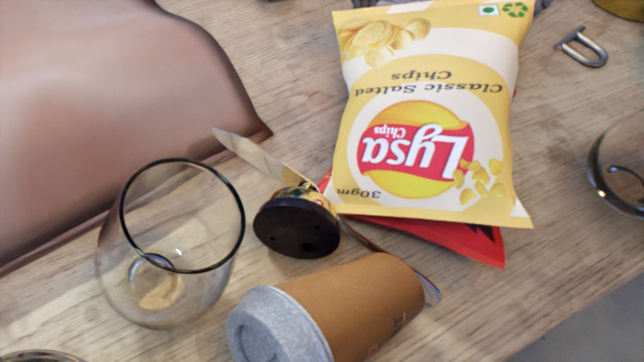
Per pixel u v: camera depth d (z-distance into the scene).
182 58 0.450
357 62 0.378
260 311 0.322
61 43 0.476
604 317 1.170
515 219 0.340
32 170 0.392
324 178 0.413
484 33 0.340
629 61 0.528
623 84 0.512
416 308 0.351
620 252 0.422
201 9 0.542
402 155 0.367
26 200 0.390
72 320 0.379
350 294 0.332
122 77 0.427
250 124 0.457
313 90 0.494
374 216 0.400
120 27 0.490
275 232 0.395
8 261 0.386
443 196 0.359
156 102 0.429
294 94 0.491
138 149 0.420
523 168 0.459
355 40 0.382
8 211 0.386
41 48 0.474
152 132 0.425
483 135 0.341
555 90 0.505
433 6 0.369
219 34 0.525
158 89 0.432
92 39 0.472
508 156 0.340
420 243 0.419
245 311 0.329
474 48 0.340
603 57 0.522
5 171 0.388
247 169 0.448
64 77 0.421
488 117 0.339
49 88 0.414
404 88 0.359
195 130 0.438
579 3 0.568
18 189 0.389
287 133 0.468
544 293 0.402
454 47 0.346
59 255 0.403
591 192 0.449
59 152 0.400
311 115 0.479
